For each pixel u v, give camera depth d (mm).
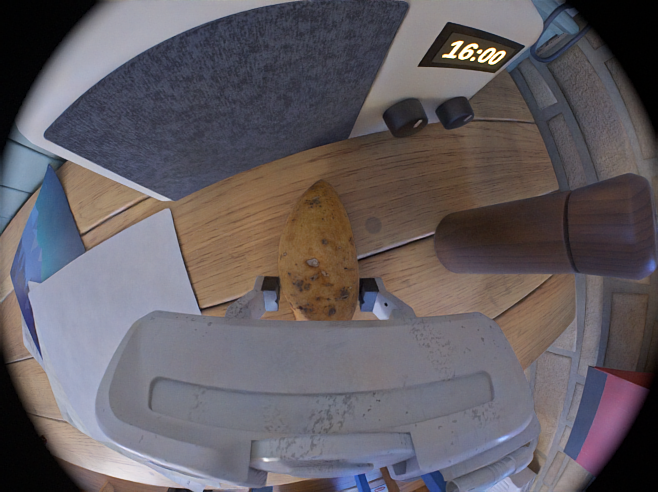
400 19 51
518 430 54
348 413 70
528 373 394
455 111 124
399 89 104
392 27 55
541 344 215
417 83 100
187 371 72
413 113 115
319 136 132
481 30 56
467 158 198
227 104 72
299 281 127
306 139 130
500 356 86
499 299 201
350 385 77
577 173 210
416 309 186
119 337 145
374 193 182
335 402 73
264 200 170
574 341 263
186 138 80
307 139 130
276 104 86
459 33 59
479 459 56
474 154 199
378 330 102
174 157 88
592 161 176
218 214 165
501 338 96
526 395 66
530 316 210
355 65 74
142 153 71
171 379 68
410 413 69
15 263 111
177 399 63
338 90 90
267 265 170
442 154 193
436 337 98
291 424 64
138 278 152
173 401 62
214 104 69
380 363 86
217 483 153
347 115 116
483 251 131
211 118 76
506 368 80
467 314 113
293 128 112
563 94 175
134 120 53
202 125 77
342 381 79
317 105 97
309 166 175
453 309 192
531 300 210
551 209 80
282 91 78
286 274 131
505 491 314
